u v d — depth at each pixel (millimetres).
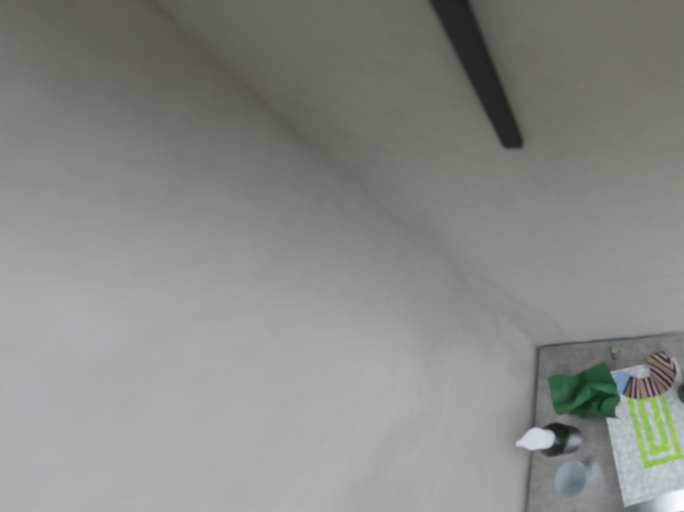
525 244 284
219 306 151
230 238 159
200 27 168
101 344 128
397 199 236
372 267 220
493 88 165
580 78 172
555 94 178
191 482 140
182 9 164
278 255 172
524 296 374
